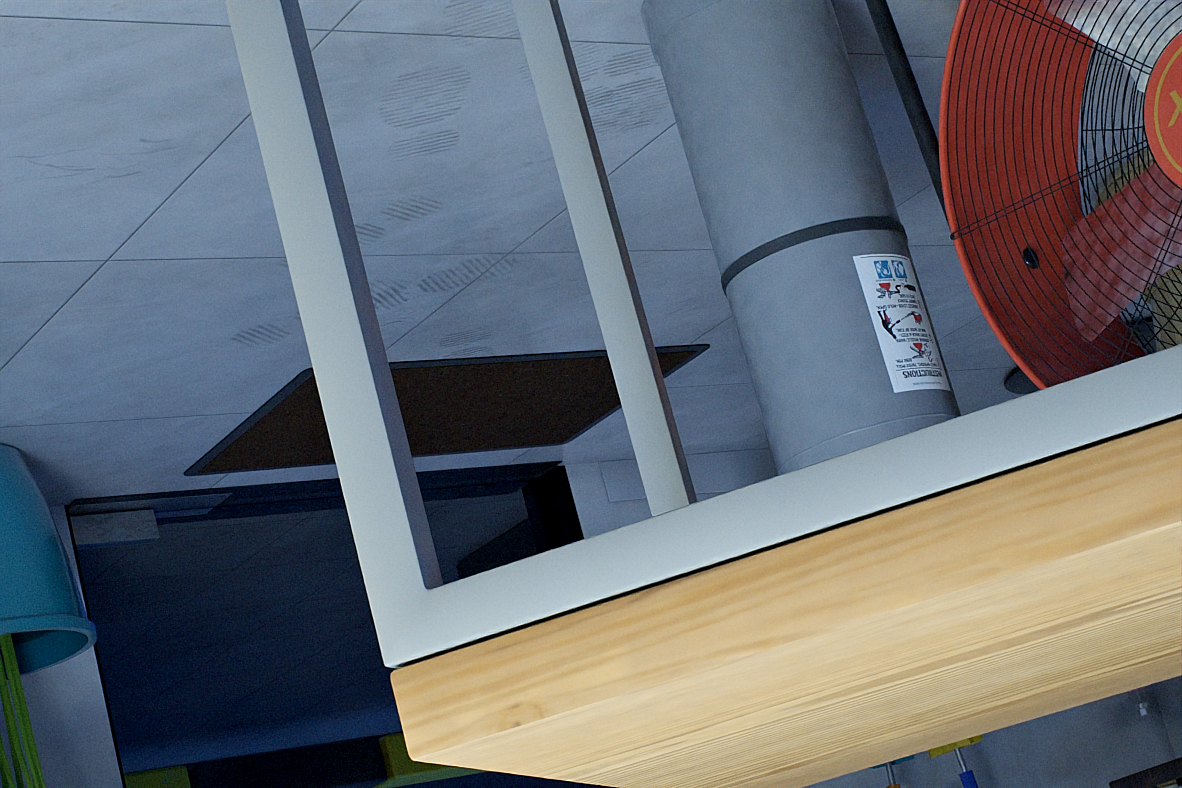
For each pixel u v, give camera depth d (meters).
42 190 2.826
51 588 3.569
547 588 0.904
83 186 2.844
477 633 0.909
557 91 1.463
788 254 2.601
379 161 3.000
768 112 2.636
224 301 3.328
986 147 2.518
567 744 0.970
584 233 1.441
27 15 2.417
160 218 2.994
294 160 0.966
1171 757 5.244
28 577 3.546
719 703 0.970
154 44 2.547
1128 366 0.856
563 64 1.465
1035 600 0.925
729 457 4.864
